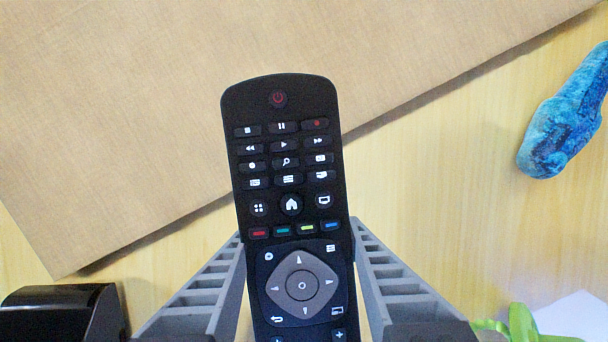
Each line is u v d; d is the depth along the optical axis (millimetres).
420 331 76
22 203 194
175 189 191
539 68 187
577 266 205
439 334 75
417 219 202
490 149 195
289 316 126
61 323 184
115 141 187
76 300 186
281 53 178
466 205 200
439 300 86
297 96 113
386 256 108
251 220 120
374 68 178
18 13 178
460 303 210
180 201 192
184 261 209
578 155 194
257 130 113
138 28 178
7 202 194
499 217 201
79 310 183
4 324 184
